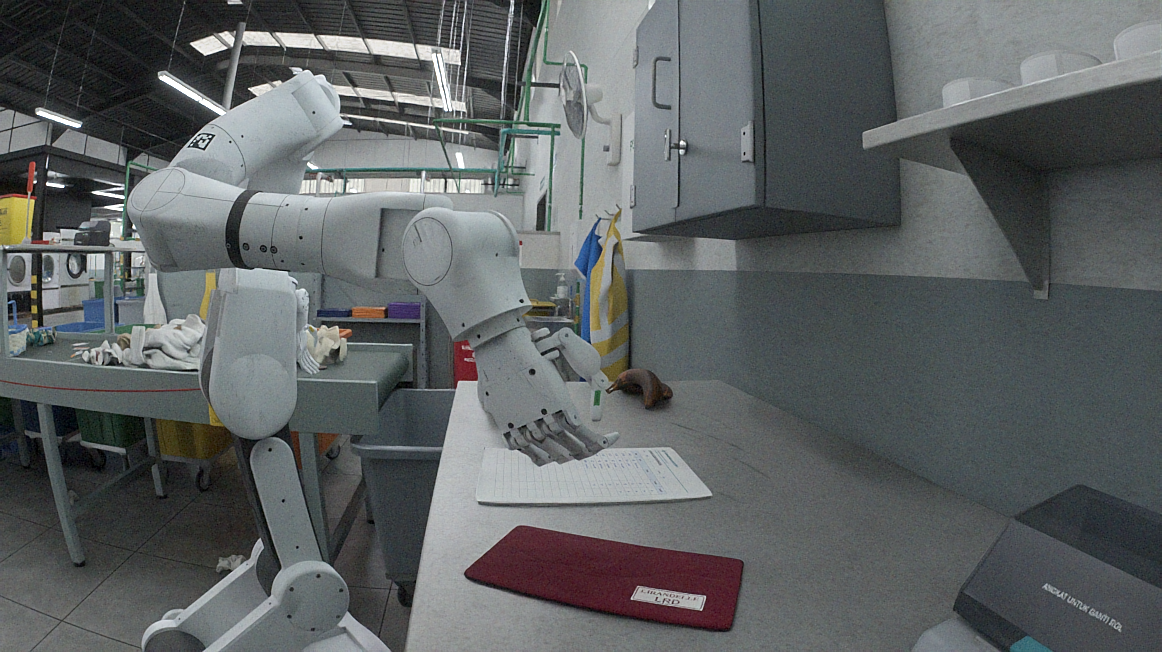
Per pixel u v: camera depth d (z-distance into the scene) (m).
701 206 0.914
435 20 10.101
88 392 1.307
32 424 2.003
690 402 1.219
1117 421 0.375
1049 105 0.301
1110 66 0.227
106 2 6.437
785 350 1.154
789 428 1.001
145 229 0.438
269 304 0.781
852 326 0.915
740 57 0.740
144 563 1.518
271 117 0.581
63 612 1.027
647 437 0.945
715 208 0.856
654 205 1.185
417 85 14.776
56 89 8.957
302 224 0.478
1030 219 0.484
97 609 1.133
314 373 1.612
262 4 9.128
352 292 4.590
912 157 0.559
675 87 1.024
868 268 0.869
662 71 1.115
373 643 1.049
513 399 0.485
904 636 0.341
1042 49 0.446
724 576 0.465
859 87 0.743
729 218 0.905
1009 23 0.490
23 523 1.393
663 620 0.399
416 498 1.564
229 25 10.172
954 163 0.548
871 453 0.828
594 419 0.489
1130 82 0.213
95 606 1.142
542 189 6.604
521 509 0.627
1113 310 0.391
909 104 0.729
